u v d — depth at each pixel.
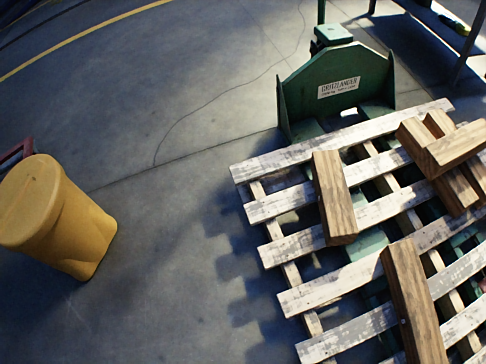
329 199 0.852
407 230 0.931
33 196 0.765
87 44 1.990
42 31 2.459
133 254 1.067
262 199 0.976
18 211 0.746
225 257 1.028
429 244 0.828
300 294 0.813
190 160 1.250
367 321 0.747
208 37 1.733
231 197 1.142
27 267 1.079
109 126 1.430
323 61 0.963
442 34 1.257
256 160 1.054
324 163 0.913
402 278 0.710
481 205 0.821
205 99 1.428
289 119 1.179
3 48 2.569
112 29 2.044
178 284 0.995
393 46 1.536
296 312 0.789
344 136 1.067
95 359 0.872
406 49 1.516
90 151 1.361
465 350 0.689
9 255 1.118
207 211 1.123
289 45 1.595
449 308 0.760
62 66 1.884
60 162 1.358
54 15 2.670
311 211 1.077
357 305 0.891
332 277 0.826
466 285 0.809
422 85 1.349
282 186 1.122
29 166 0.833
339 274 0.827
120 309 0.964
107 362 0.866
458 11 1.799
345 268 0.833
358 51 0.963
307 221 1.059
